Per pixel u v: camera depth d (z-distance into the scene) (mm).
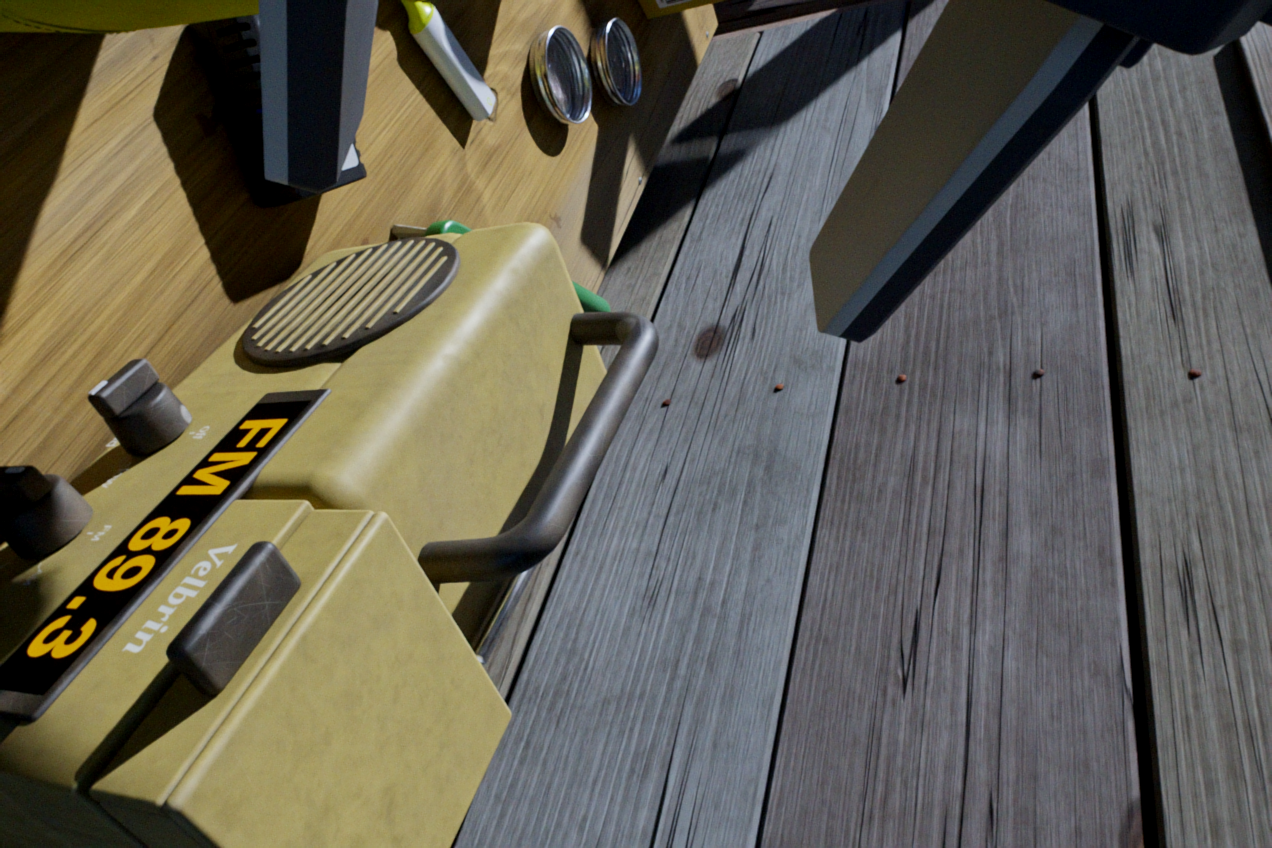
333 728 253
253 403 357
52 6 278
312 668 247
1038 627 507
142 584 276
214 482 313
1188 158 729
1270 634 463
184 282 418
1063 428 592
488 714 321
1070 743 460
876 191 134
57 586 294
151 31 406
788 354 731
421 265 411
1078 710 469
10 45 351
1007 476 582
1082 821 434
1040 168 784
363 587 266
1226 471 533
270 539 278
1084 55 99
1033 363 638
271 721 234
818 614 559
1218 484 529
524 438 396
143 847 236
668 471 687
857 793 479
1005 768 462
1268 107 719
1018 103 104
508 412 386
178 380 413
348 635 260
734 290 813
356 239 521
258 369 382
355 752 261
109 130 386
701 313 807
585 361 449
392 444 320
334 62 108
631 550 646
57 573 300
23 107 354
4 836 276
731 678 550
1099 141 785
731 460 673
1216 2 83
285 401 347
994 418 617
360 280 415
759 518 626
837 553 585
